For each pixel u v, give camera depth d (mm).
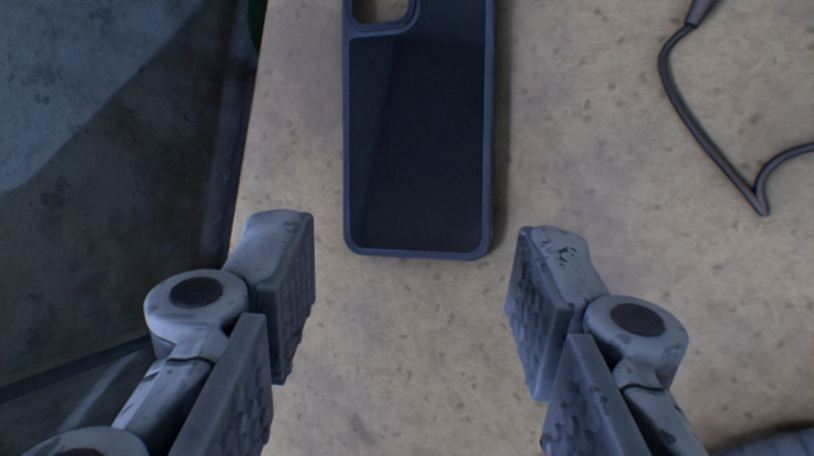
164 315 73
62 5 779
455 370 267
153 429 60
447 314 266
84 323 957
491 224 247
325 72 276
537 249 98
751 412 226
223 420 61
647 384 69
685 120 222
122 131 934
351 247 268
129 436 56
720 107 220
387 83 254
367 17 266
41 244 839
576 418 72
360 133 261
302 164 285
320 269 287
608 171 236
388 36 252
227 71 1160
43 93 783
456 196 248
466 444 268
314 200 284
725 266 225
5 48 719
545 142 244
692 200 226
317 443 296
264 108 290
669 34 224
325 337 289
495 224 254
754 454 208
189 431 58
